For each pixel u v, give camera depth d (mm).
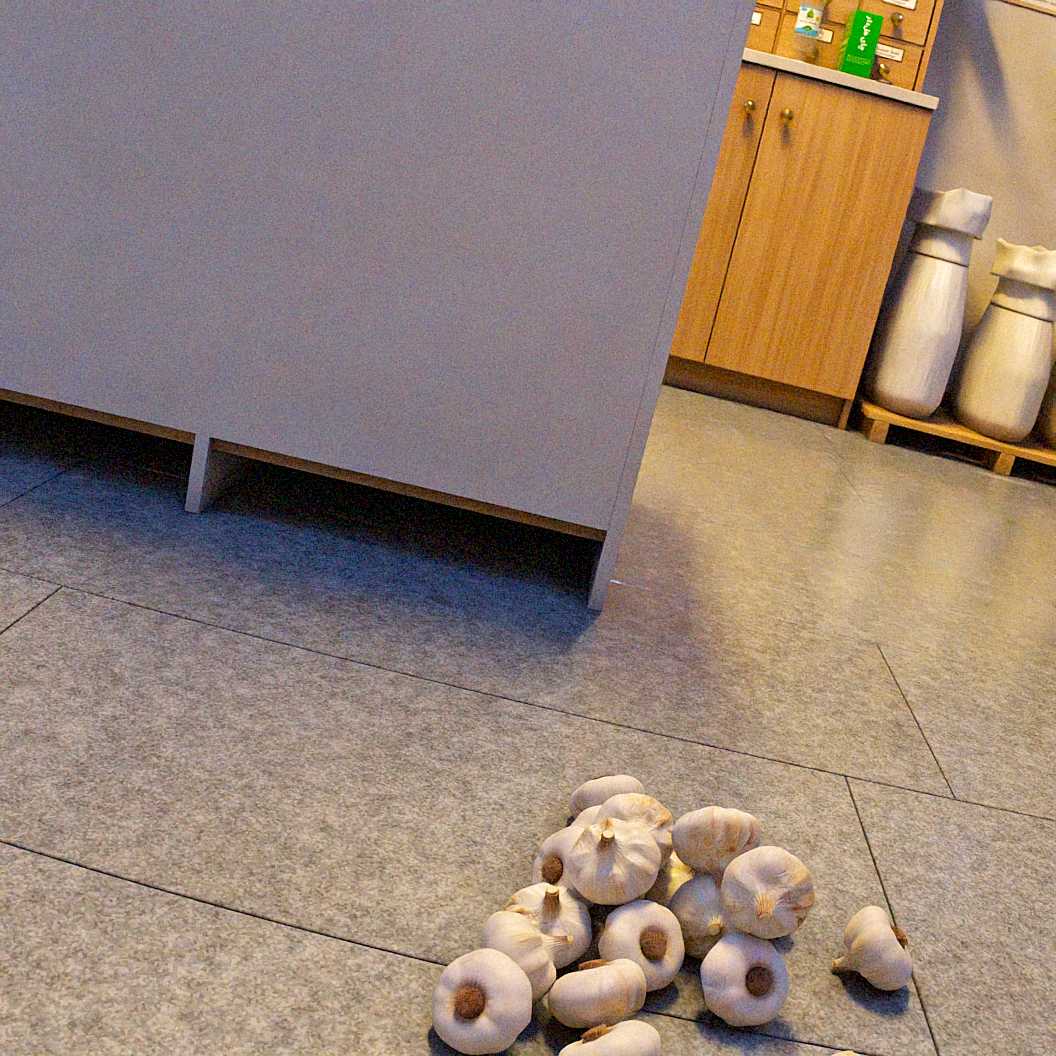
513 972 657
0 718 886
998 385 2983
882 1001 781
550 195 1276
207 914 727
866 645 1489
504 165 1271
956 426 3099
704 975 723
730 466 2324
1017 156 3221
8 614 1055
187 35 1262
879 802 1075
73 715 918
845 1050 726
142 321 1360
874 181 2864
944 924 891
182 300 1348
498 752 1022
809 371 3015
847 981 797
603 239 1283
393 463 1378
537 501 1374
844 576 1766
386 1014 677
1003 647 1603
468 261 1305
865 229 2900
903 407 3015
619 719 1134
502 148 1266
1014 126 3198
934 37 2935
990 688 1432
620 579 1530
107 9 1262
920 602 1724
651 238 1278
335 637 1173
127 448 1605
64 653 1012
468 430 1358
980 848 1025
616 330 1310
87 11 1264
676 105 1235
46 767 839
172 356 1368
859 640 1502
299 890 774
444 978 668
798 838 982
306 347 1350
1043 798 1152
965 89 3185
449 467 1373
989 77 3168
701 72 1223
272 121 1281
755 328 2999
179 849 786
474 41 1237
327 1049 638
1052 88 3156
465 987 654
